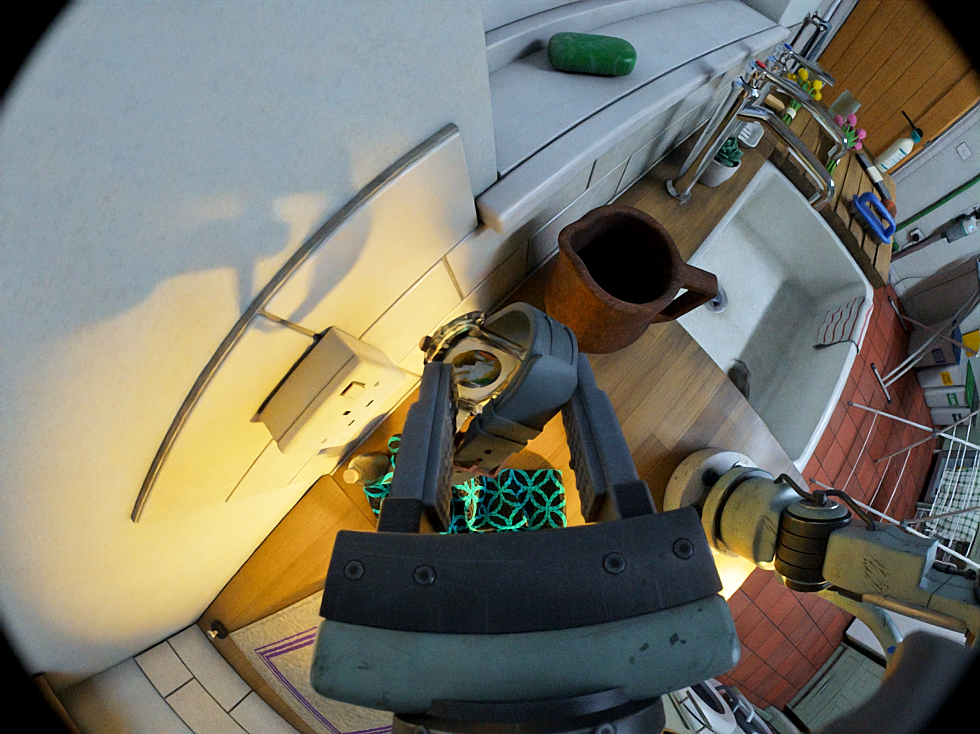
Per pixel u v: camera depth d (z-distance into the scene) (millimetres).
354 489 409
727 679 1004
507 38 208
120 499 106
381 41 78
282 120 79
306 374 184
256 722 279
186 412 126
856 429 1165
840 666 749
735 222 704
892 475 1079
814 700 700
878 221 388
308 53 64
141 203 55
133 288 70
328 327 187
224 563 325
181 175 63
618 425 86
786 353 649
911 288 1094
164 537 167
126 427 95
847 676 633
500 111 225
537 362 88
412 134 130
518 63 236
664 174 455
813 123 474
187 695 214
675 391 405
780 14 242
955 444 798
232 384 144
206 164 68
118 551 114
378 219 151
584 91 226
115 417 86
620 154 321
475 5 84
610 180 375
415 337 309
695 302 283
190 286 94
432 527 77
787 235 589
